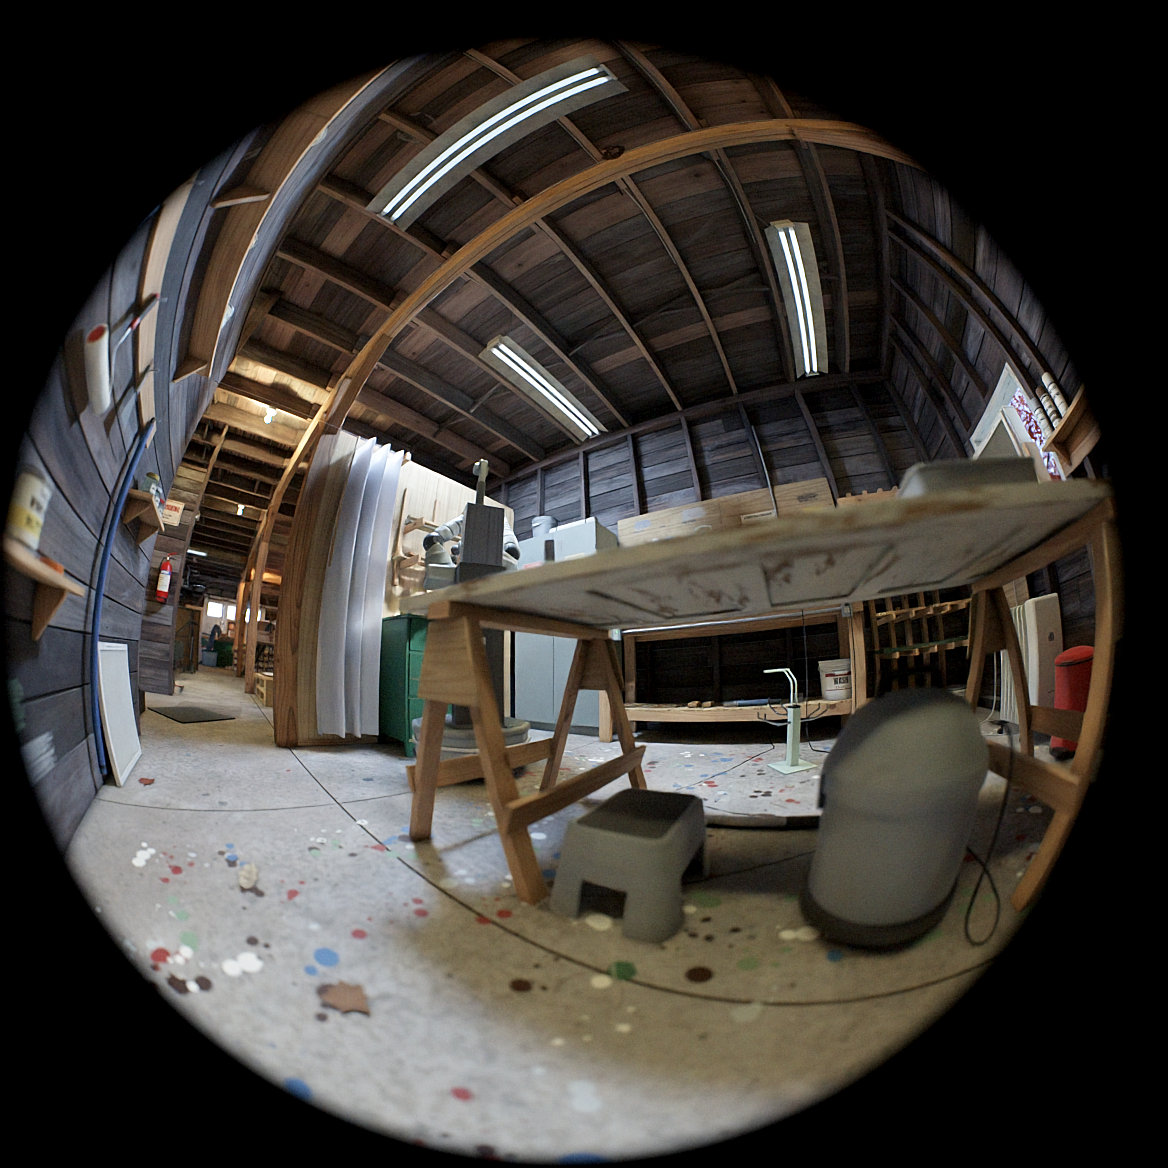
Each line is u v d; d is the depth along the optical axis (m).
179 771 0.684
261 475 3.630
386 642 2.096
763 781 1.233
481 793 1.323
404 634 1.965
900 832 0.247
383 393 2.952
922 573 0.564
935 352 0.953
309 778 1.146
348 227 1.079
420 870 0.665
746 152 0.561
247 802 0.732
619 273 1.810
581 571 0.596
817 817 0.721
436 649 0.832
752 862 0.642
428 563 1.820
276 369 1.981
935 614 1.427
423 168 0.558
